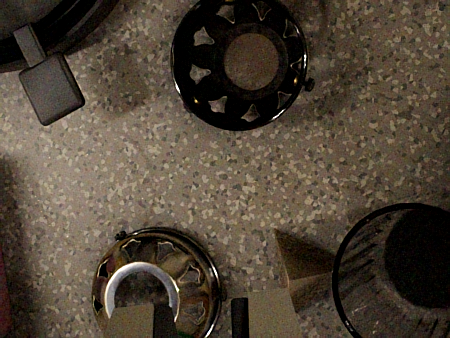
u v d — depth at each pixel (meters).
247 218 0.609
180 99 0.615
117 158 0.626
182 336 0.598
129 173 0.624
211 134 0.612
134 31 0.620
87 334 0.634
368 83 0.589
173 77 0.586
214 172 0.612
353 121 0.592
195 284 0.596
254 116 0.605
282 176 0.603
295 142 0.600
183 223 0.618
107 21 0.623
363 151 0.592
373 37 0.588
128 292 0.627
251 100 0.603
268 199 0.605
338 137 0.594
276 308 0.129
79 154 0.631
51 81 0.589
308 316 0.603
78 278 0.634
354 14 0.590
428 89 0.582
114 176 0.626
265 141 0.604
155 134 0.619
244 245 0.610
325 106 0.595
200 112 0.584
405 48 0.584
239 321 0.130
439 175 0.582
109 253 0.610
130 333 0.129
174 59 0.585
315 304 0.601
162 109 0.618
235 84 0.607
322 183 0.598
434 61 0.581
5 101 0.641
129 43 0.621
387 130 0.588
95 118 0.628
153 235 0.605
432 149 0.583
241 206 0.609
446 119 0.580
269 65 0.601
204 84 0.604
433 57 0.581
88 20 0.605
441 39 0.579
